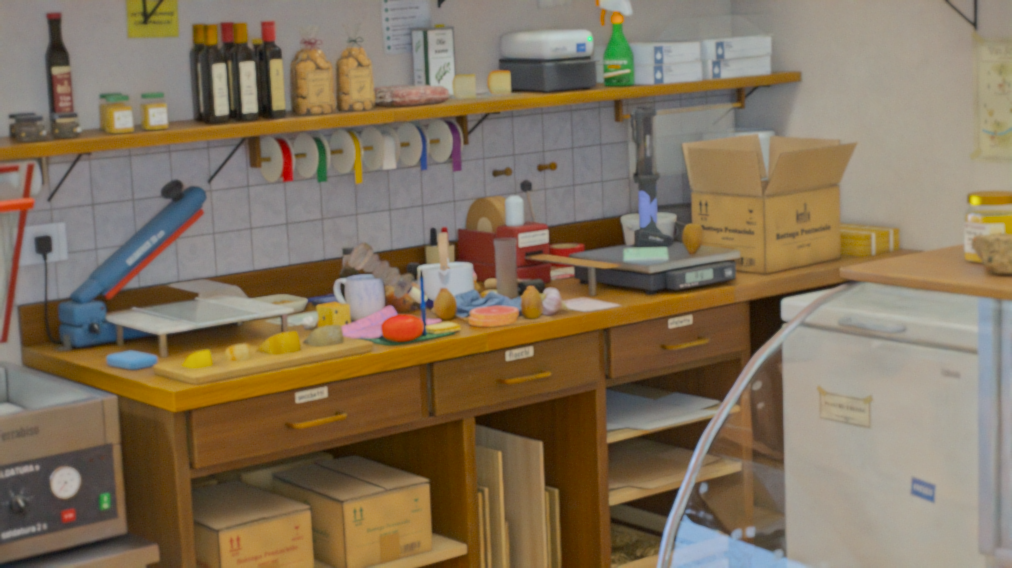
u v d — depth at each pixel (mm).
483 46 4925
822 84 5226
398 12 4748
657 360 4479
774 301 5429
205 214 4456
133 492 3893
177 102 4396
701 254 4618
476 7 4899
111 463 3718
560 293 4599
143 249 4217
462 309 4347
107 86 4283
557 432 4528
